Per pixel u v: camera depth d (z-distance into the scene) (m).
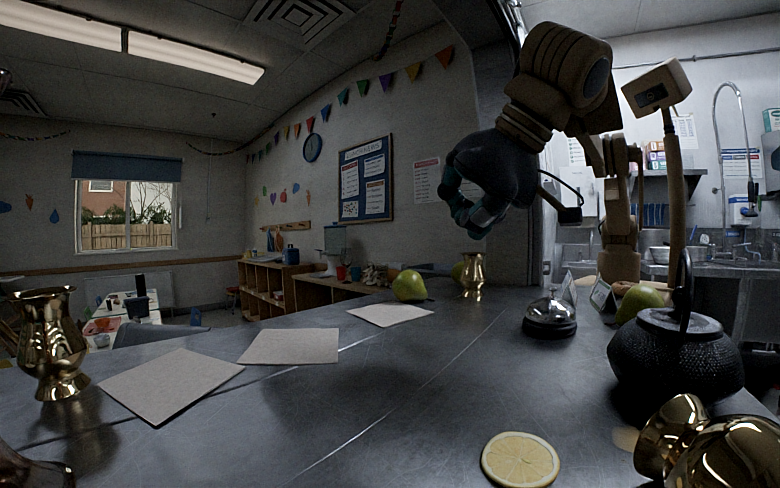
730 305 0.677
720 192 0.934
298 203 2.660
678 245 0.504
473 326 0.382
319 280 1.746
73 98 1.354
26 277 1.393
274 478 0.111
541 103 0.187
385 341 0.338
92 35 0.835
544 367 0.234
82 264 1.930
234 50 1.564
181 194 2.967
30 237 1.430
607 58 0.149
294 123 2.706
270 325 0.388
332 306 0.517
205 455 0.116
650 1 0.823
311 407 0.189
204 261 3.270
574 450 0.118
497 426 0.159
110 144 2.101
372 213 1.958
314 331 0.366
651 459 0.072
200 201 3.200
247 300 3.166
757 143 0.727
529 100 0.195
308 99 2.520
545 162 1.092
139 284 1.619
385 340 0.342
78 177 1.804
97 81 1.304
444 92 1.521
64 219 1.739
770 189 0.691
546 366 0.236
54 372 0.113
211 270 3.369
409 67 1.641
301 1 1.292
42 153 1.456
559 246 1.734
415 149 1.698
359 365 0.269
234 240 3.658
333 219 2.284
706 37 0.799
